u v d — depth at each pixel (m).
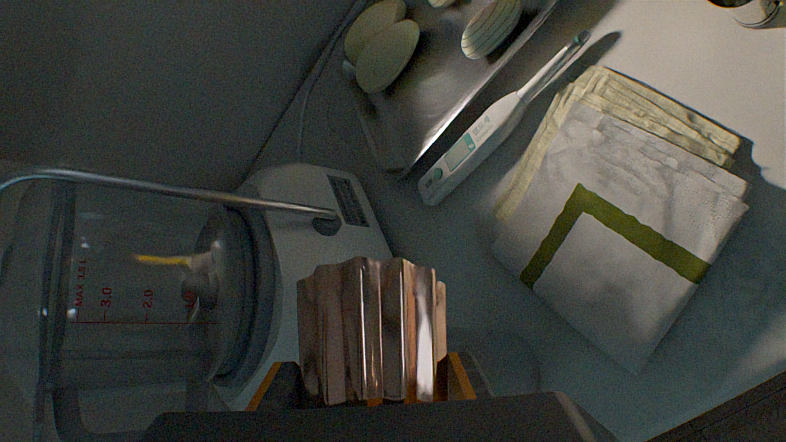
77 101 0.655
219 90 0.727
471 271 0.450
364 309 0.156
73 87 0.637
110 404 0.576
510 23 0.428
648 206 0.318
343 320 0.159
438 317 0.174
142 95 0.687
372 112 0.583
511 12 0.423
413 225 0.517
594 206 0.351
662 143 0.319
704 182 0.292
